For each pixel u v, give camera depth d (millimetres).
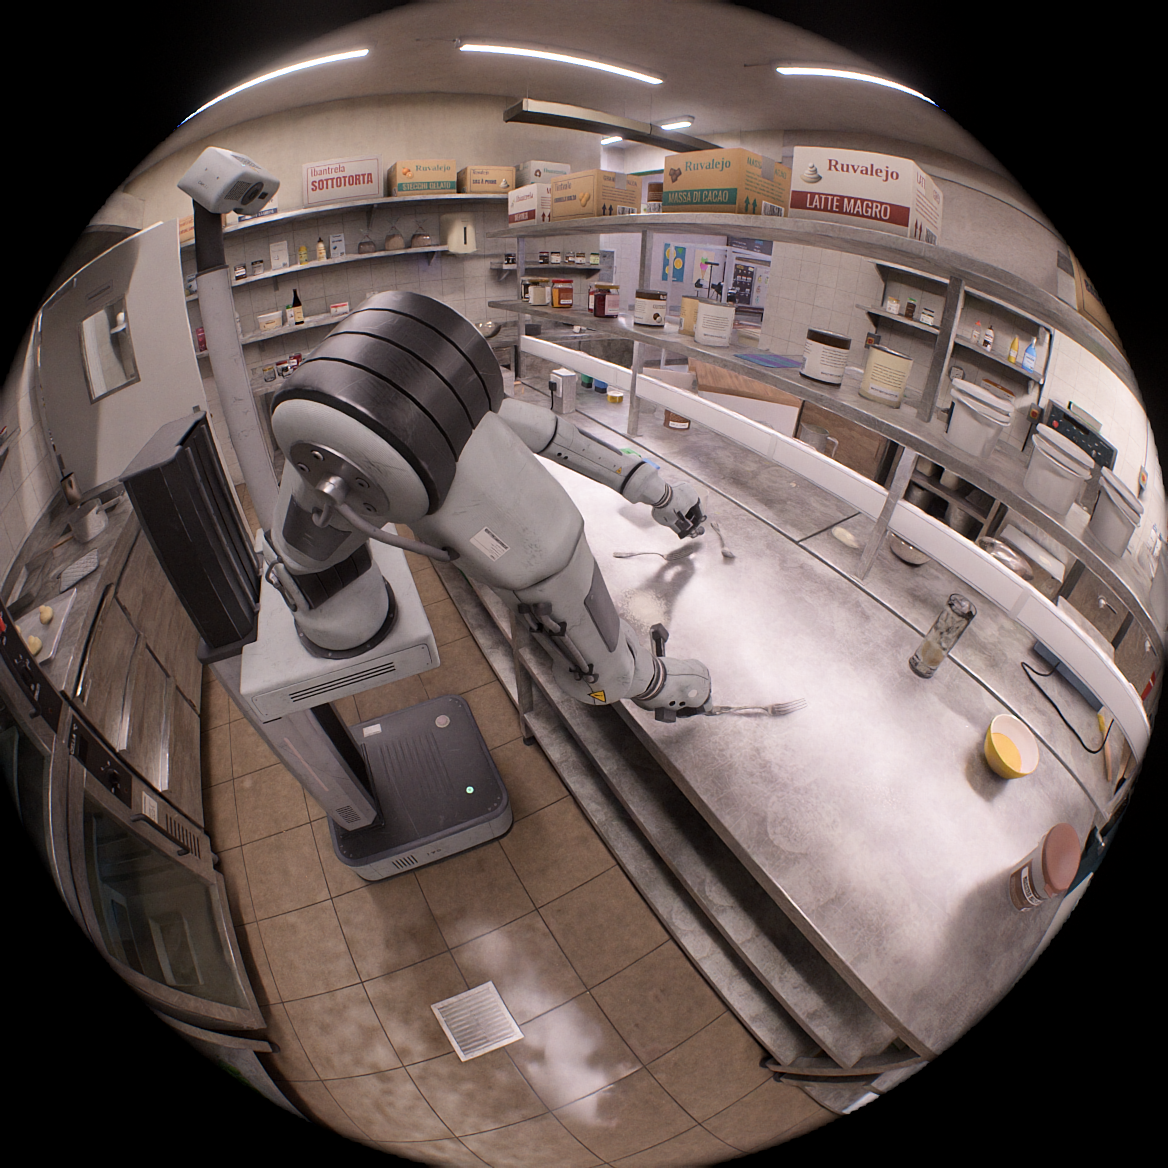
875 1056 387
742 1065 756
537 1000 962
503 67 1848
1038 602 617
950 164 1528
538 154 2963
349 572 535
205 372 2696
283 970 910
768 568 1051
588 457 788
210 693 1712
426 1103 648
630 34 1299
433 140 2511
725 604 947
